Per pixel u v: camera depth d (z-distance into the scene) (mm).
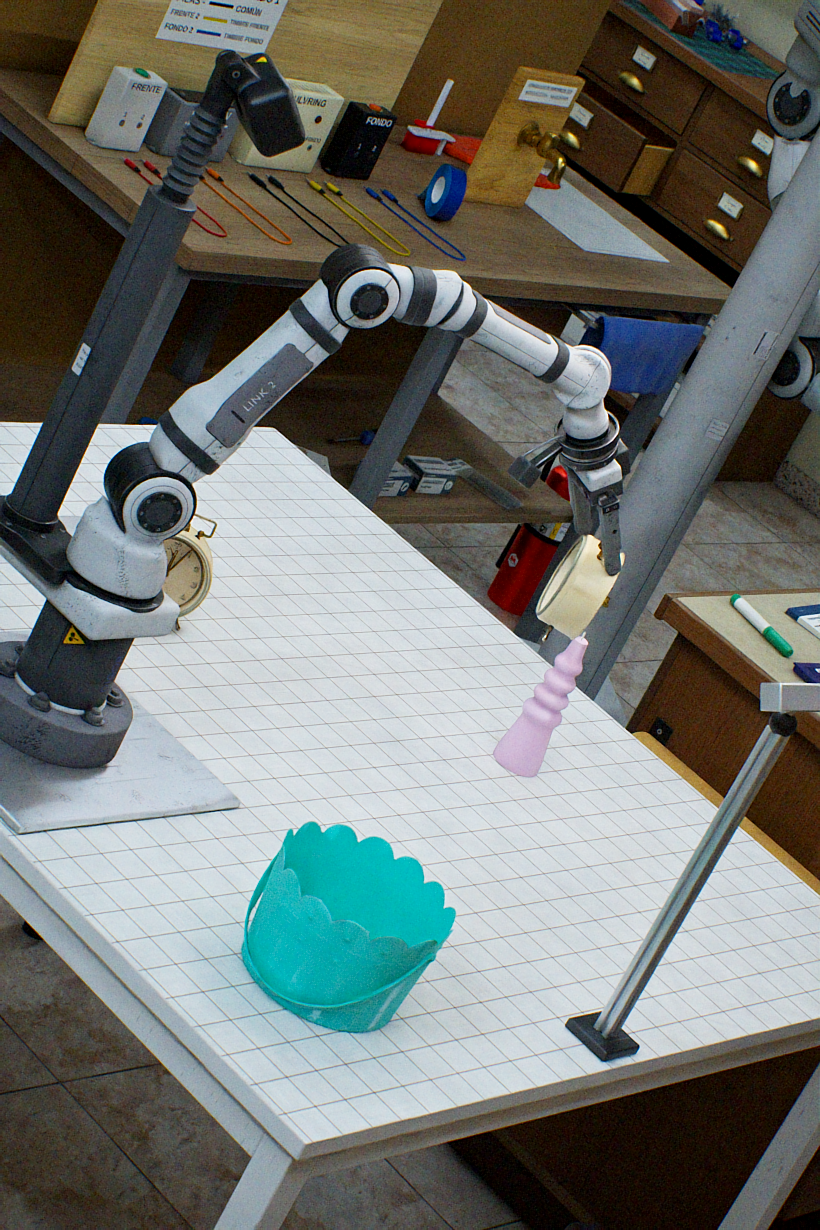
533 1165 4572
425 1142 3107
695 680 4371
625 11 7769
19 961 4609
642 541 5103
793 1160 3853
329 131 5532
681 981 3519
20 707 3265
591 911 3568
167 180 3144
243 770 3488
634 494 5100
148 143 5293
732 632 4351
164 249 3159
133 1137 4356
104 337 3195
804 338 5070
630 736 4039
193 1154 4385
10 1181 4148
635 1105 4454
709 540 7489
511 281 5562
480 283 5504
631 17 7758
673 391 7800
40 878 3117
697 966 3568
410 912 3204
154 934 3108
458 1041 3190
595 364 3312
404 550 4238
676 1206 4413
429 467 6068
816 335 5085
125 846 3230
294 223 5287
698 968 3564
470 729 3843
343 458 6039
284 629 3853
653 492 5076
